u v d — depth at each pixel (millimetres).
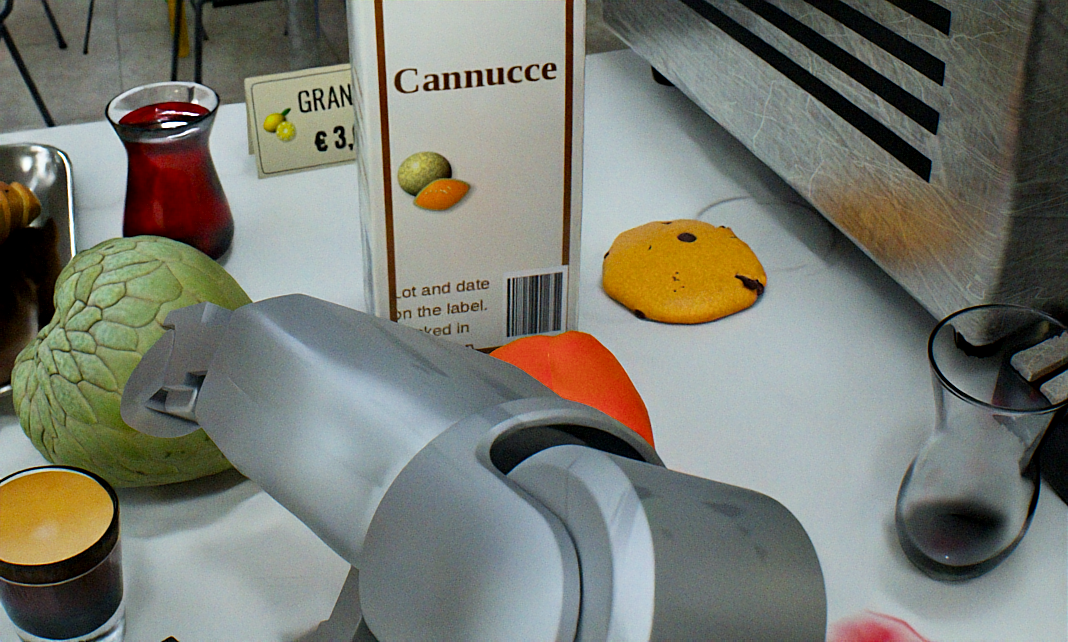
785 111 578
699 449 453
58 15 3877
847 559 379
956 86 435
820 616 150
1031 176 406
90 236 663
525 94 478
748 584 148
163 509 450
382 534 188
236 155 747
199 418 258
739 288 540
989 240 418
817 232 597
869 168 505
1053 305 433
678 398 486
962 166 434
